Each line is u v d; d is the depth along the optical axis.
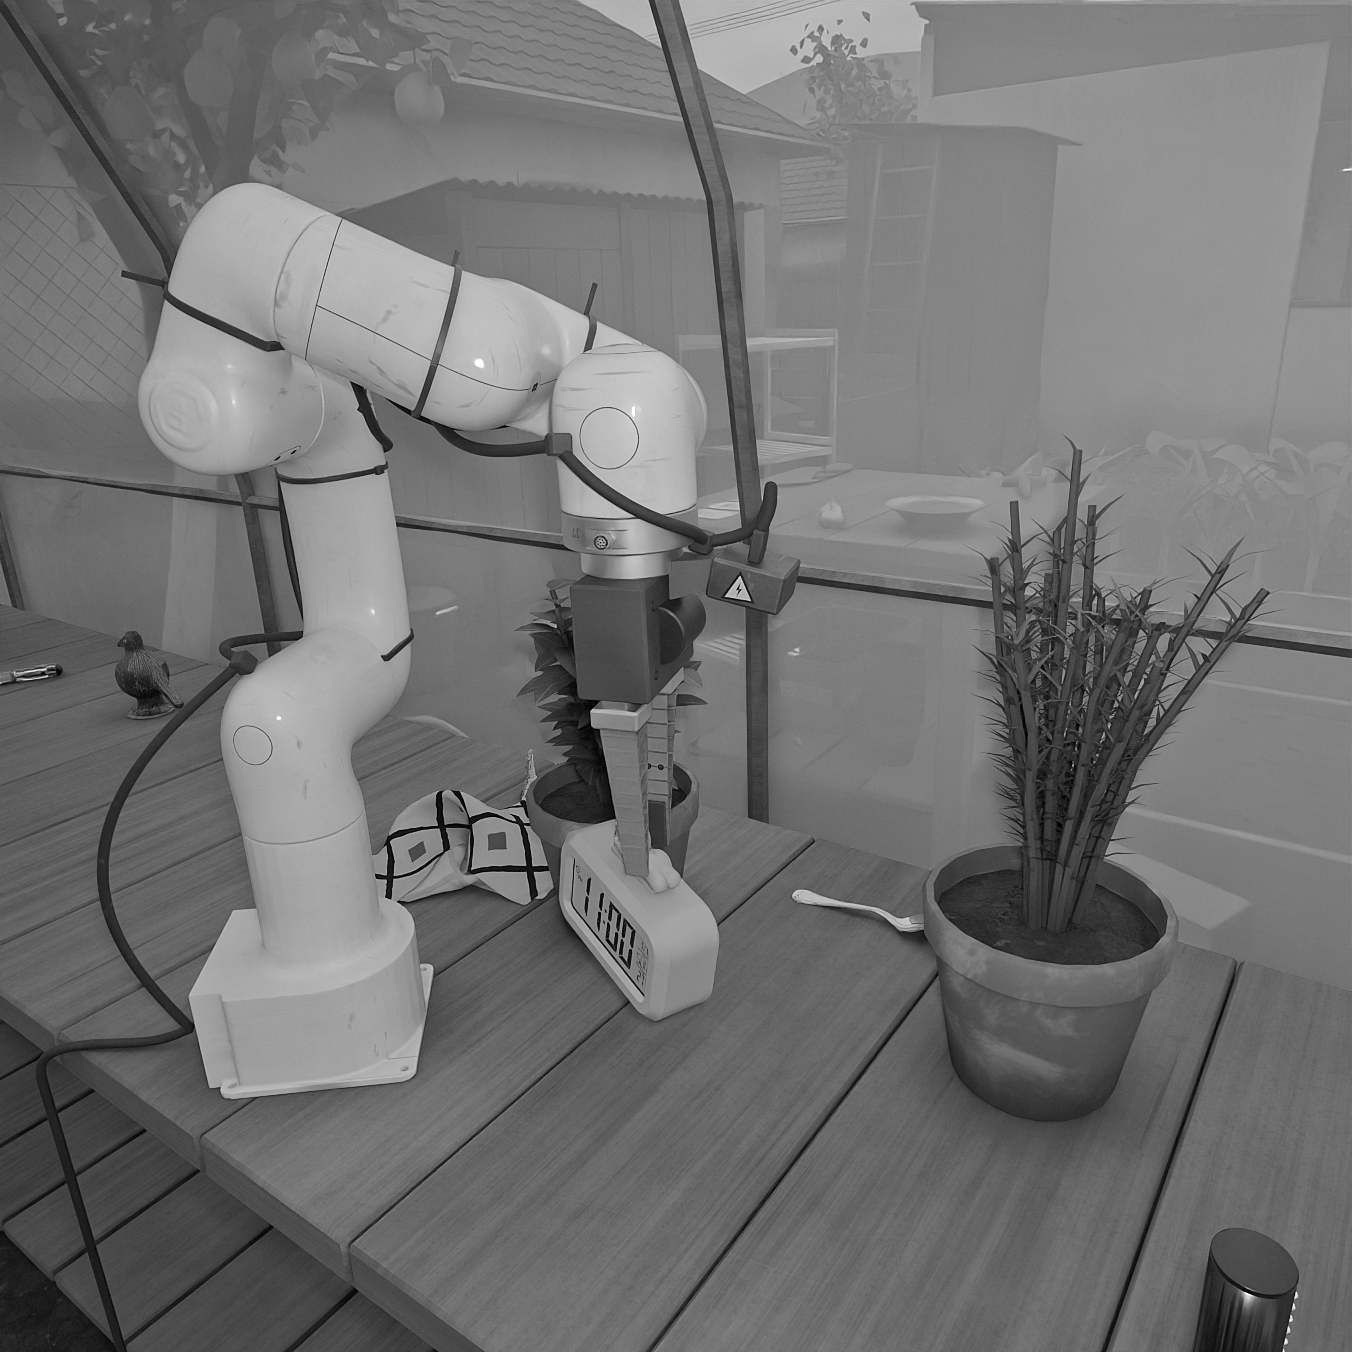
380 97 1.080
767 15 0.838
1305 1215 0.591
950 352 0.914
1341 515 0.792
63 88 1.334
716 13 0.860
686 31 0.877
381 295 0.549
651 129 0.969
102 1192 1.306
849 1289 0.557
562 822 0.808
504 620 1.383
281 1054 0.703
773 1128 0.666
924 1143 0.650
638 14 0.894
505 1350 0.532
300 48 1.084
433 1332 0.562
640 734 0.622
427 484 1.380
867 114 0.851
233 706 0.655
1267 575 0.843
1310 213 0.719
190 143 1.293
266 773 0.658
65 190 1.511
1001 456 0.928
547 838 0.824
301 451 0.667
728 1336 0.535
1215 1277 0.338
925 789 1.096
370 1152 0.659
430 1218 0.610
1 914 0.939
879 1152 0.645
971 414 0.927
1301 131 0.699
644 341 1.097
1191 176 0.748
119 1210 1.279
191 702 0.664
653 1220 0.603
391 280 0.551
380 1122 0.683
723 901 0.917
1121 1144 0.644
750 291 1.012
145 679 1.362
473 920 0.902
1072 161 0.787
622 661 0.585
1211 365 0.795
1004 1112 0.672
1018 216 0.829
